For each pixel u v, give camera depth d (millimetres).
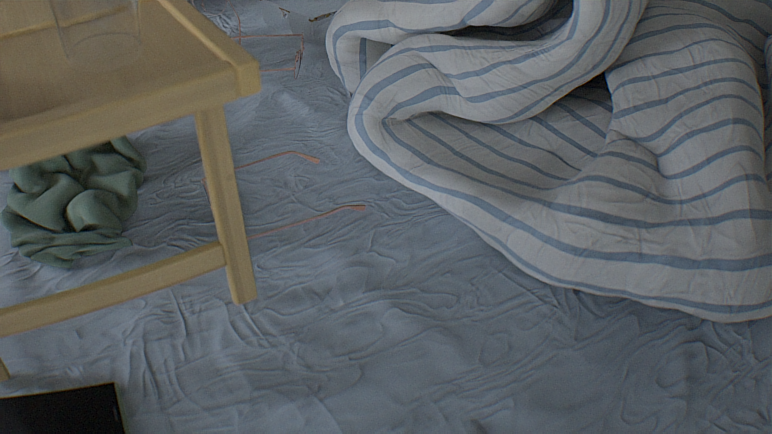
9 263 571
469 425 356
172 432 386
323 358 445
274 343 467
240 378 433
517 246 465
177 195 665
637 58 537
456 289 496
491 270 509
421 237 569
